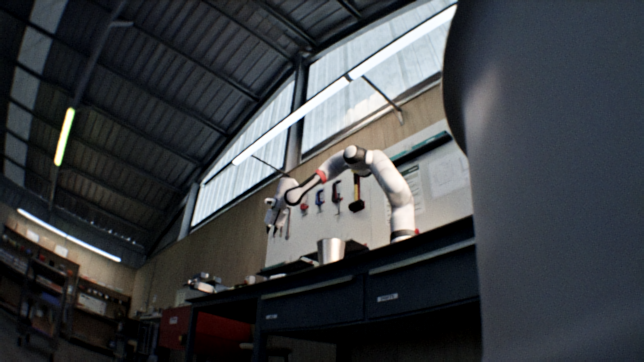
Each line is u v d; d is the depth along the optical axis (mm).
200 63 4591
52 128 4703
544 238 122
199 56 4510
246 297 1714
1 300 2854
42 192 5735
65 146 4874
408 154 2132
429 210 1879
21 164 4984
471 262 904
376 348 1763
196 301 2178
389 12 3580
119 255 7130
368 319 1104
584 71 100
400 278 1076
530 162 139
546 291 113
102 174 5816
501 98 175
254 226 3422
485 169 200
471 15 221
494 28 188
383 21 3526
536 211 131
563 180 112
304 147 3838
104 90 4497
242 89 5078
